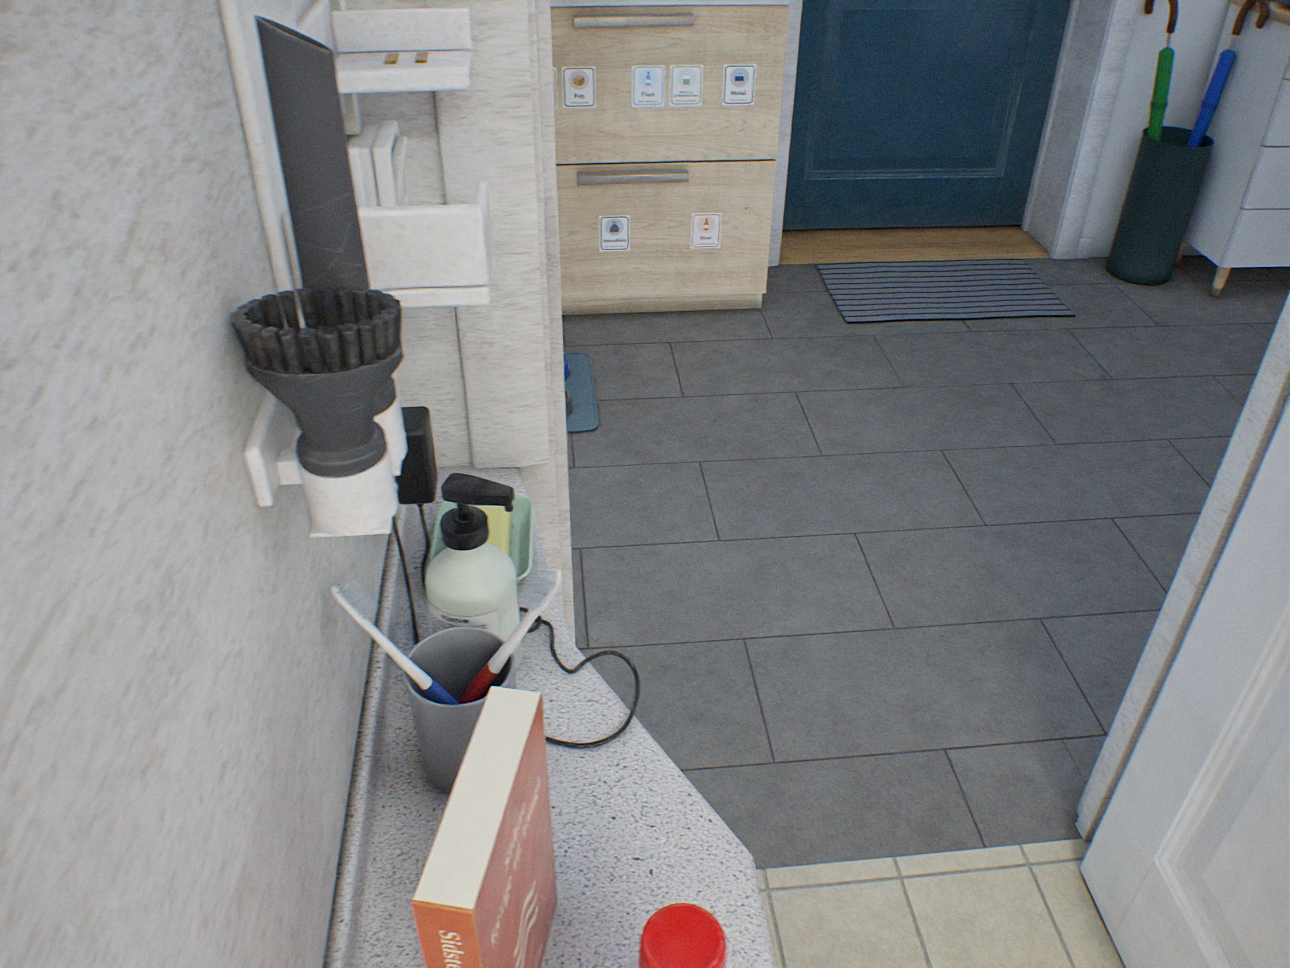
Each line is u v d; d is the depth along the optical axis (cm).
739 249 294.9
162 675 35.9
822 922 149.9
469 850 44.6
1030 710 183.5
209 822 39.7
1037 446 252.8
